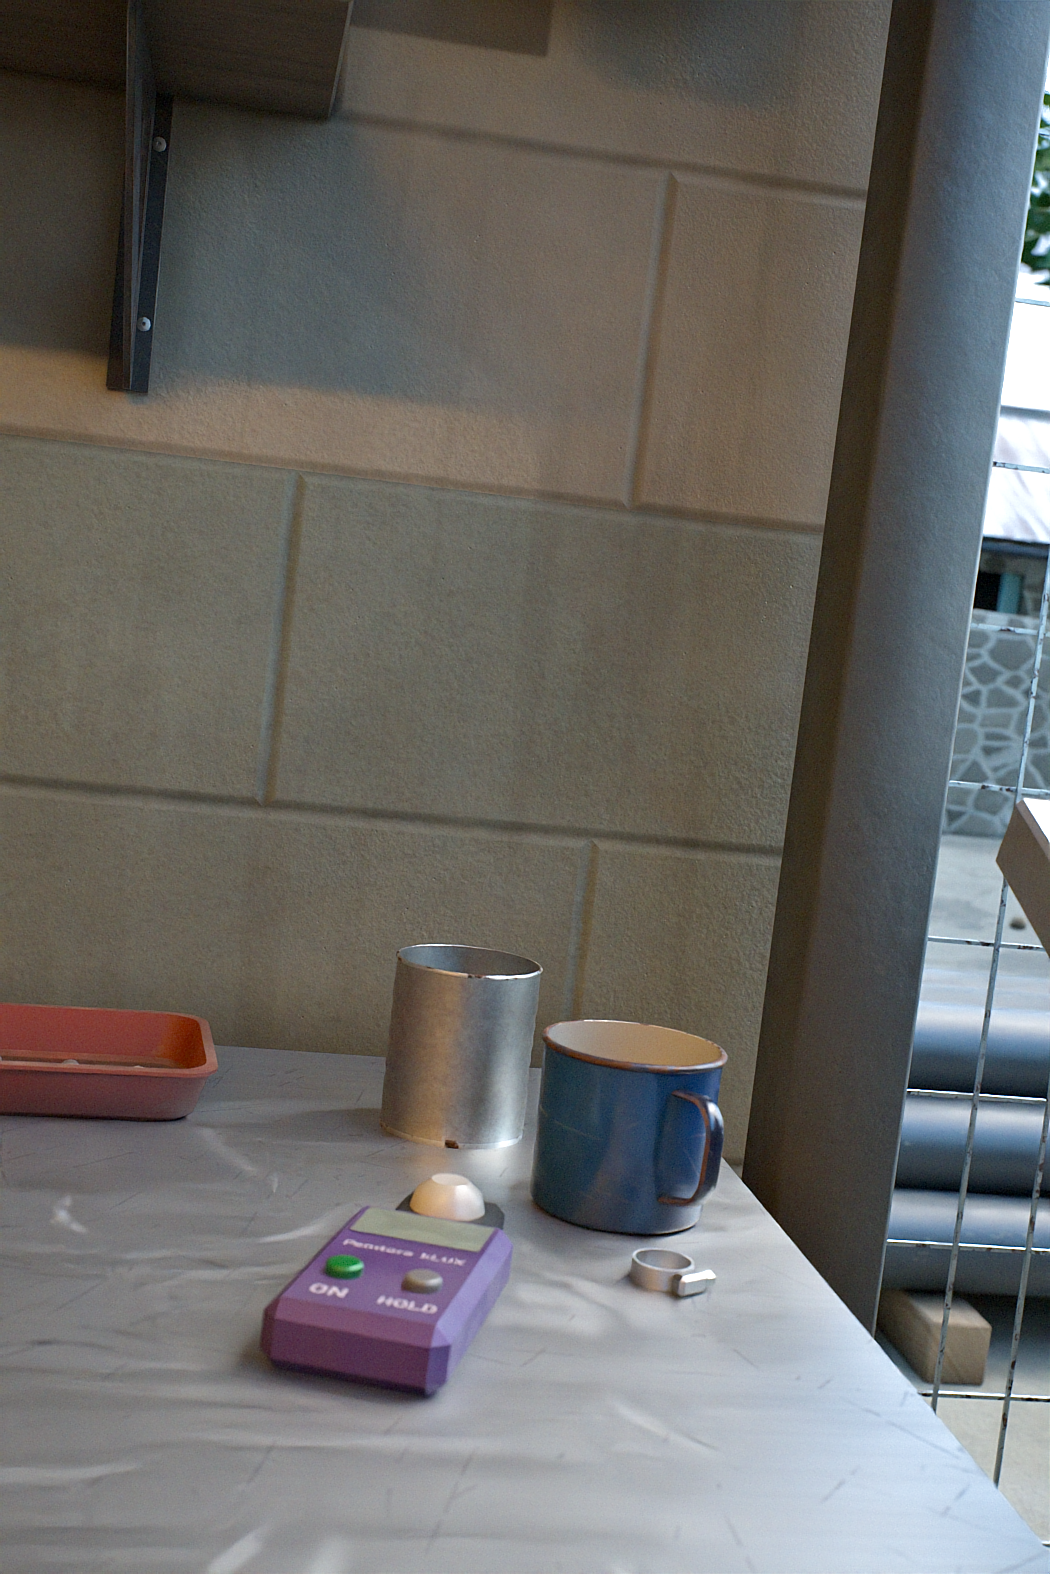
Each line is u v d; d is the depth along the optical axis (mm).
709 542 1119
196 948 1100
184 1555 520
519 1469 594
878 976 1024
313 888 1107
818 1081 1026
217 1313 692
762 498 1121
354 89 1057
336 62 939
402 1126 942
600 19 1073
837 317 1115
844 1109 1030
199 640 1080
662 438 1107
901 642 1004
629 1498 583
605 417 1101
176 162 1047
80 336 1050
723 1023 1156
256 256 1059
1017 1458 2673
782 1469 616
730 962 1152
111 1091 908
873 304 1010
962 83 973
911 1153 3019
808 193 1103
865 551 995
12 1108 902
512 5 1065
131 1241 756
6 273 1040
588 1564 540
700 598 1122
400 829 1111
